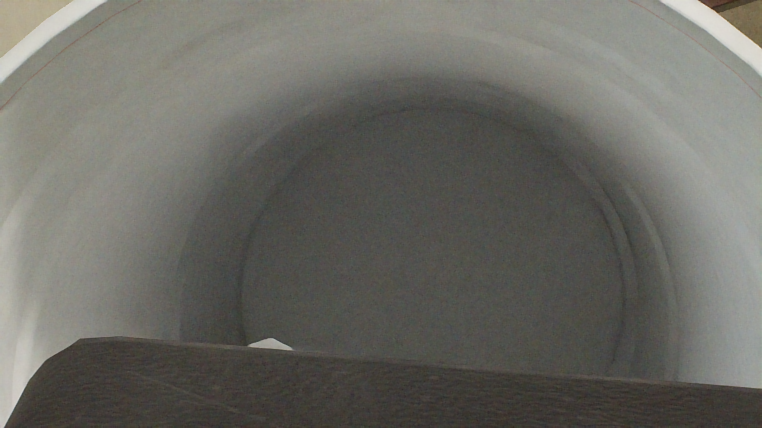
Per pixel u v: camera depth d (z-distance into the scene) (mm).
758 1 1317
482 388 74
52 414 68
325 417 69
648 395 74
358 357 77
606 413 72
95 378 71
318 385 72
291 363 75
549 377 76
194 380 72
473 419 70
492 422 70
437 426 69
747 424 72
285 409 70
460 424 70
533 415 71
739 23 1313
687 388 76
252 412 69
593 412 72
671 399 74
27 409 69
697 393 75
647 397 74
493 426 70
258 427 68
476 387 74
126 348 75
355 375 74
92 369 72
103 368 72
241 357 75
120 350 74
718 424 72
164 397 70
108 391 70
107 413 68
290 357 75
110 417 67
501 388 74
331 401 71
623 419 72
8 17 413
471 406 72
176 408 69
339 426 69
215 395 70
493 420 70
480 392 73
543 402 73
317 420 69
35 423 67
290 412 69
